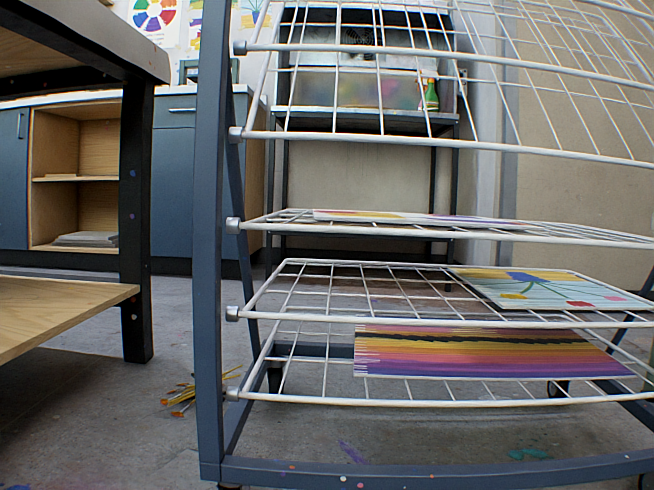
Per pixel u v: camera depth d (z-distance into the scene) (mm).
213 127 451
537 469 484
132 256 1080
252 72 2609
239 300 1844
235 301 1825
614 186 1675
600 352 655
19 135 2191
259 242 2637
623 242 476
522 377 569
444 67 2213
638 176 1661
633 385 996
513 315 920
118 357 1148
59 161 2507
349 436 822
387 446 786
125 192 1061
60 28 648
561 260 1732
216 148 454
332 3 2120
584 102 1639
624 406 671
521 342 717
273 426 851
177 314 1595
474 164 2131
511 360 634
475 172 2114
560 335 752
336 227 494
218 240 477
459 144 474
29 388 902
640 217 1683
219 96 447
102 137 2706
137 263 1082
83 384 962
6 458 629
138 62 912
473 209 2142
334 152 2644
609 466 475
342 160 2648
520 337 744
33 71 1019
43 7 552
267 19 2558
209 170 457
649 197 1668
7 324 700
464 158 2317
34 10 567
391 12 2277
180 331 1406
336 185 2669
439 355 659
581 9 1582
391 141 479
